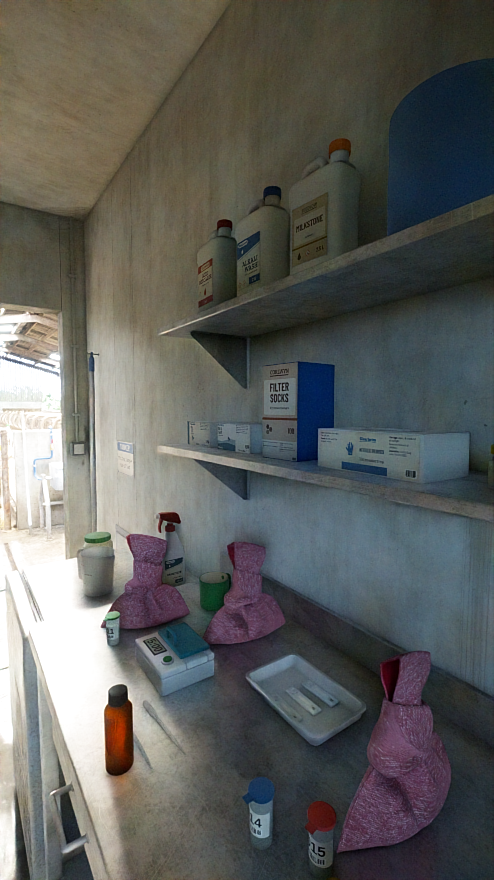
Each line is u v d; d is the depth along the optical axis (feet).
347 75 2.941
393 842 1.736
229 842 1.766
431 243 1.747
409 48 2.541
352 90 2.910
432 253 1.860
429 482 1.966
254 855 1.714
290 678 2.829
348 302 2.724
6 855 4.426
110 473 8.034
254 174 3.882
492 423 2.238
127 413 7.080
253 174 3.894
